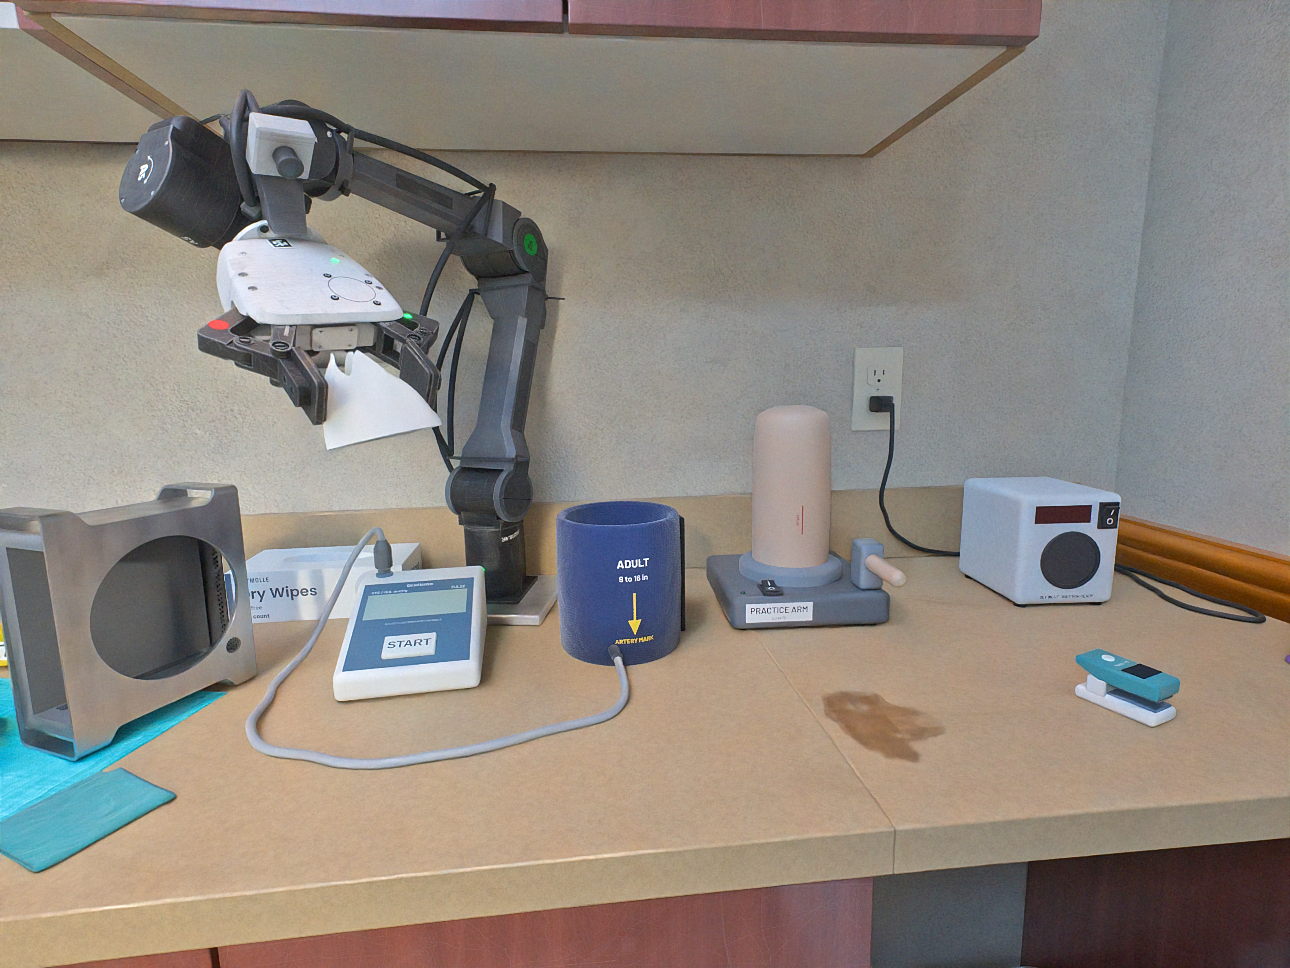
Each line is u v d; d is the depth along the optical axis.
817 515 0.717
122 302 0.801
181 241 0.797
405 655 0.570
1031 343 0.935
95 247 0.788
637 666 0.617
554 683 0.587
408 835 0.398
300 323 0.424
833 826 0.398
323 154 0.529
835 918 0.426
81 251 0.788
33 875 0.375
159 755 0.490
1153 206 0.907
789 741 0.489
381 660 0.567
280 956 0.388
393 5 0.506
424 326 0.490
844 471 0.936
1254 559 0.766
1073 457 0.971
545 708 0.544
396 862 0.377
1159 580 0.820
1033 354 0.938
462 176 0.645
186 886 0.364
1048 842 0.409
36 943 0.350
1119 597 0.773
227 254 0.448
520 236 0.732
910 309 0.908
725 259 0.869
